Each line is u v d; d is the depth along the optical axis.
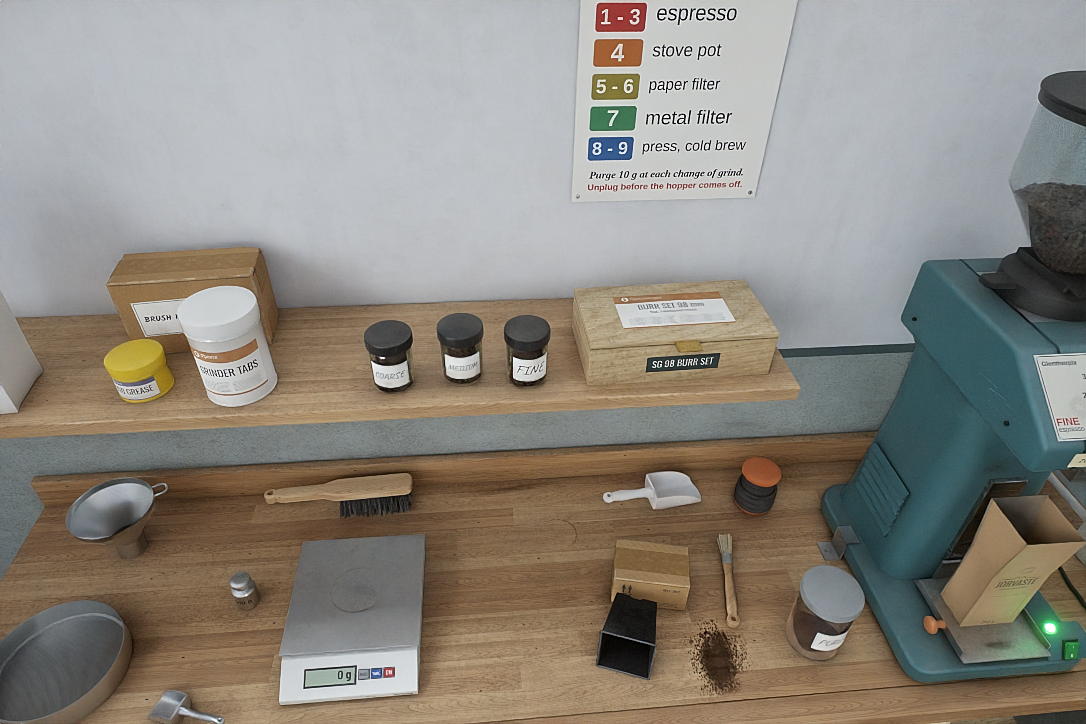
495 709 1.096
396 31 0.938
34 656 1.137
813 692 1.127
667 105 1.028
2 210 1.038
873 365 1.395
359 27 0.931
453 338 0.971
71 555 1.304
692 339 1.004
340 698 1.092
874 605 1.219
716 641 1.193
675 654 1.174
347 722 1.077
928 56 1.025
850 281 1.263
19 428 0.952
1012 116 1.095
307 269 1.146
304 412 0.982
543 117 1.028
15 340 0.976
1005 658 1.113
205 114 0.981
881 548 1.259
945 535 1.177
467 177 1.074
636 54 0.980
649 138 1.057
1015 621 1.165
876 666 1.164
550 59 0.978
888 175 1.139
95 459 1.357
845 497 1.374
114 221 1.065
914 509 1.172
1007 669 1.123
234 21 0.913
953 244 1.234
